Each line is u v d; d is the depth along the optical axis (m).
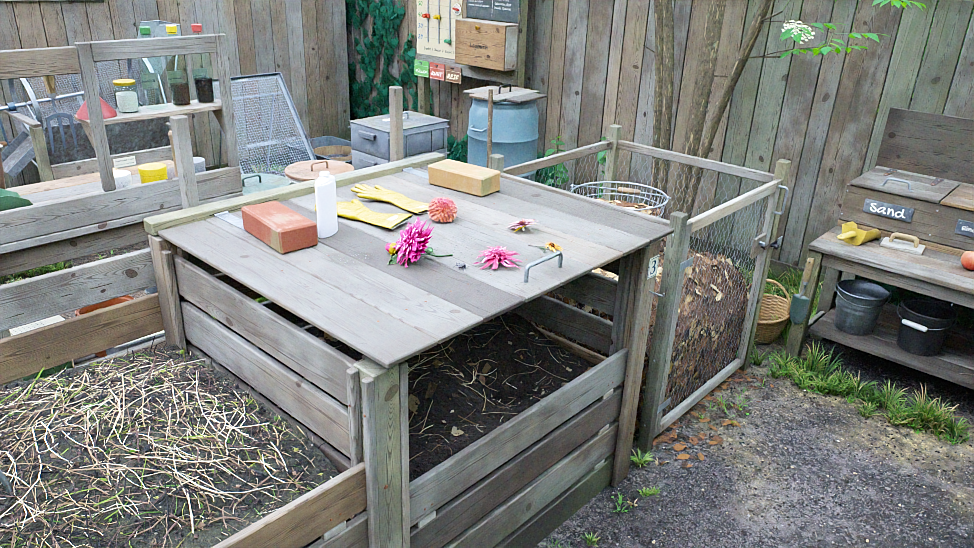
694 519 2.450
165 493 1.460
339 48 5.969
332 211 2.065
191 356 2.119
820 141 3.814
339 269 1.873
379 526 1.656
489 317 1.671
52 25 4.420
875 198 3.254
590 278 2.442
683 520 2.445
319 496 1.508
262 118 5.647
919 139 3.414
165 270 2.085
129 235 2.522
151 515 1.421
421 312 1.669
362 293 1.750
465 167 2.522
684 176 3.905
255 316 1.831
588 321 2.501
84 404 1.706
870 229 3.305
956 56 3.310
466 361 2.380
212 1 5.088
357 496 1.597
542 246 2.053
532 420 2.057
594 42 4.567
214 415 1.745
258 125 5.639
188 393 1.817
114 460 1.514
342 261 1.920
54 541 1.332
